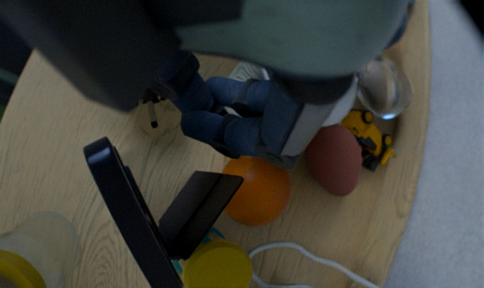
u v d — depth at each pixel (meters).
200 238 0.152
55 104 0.216
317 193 0.302
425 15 0.284
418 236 0.277
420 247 0.269
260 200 0.245
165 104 0.245
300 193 0.295
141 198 0.152
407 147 0.302
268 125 0.086
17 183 0.212
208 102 0.141
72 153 0.226
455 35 0.249
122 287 0.251
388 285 0.295
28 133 0.211
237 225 0.278
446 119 0.269
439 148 0.276
